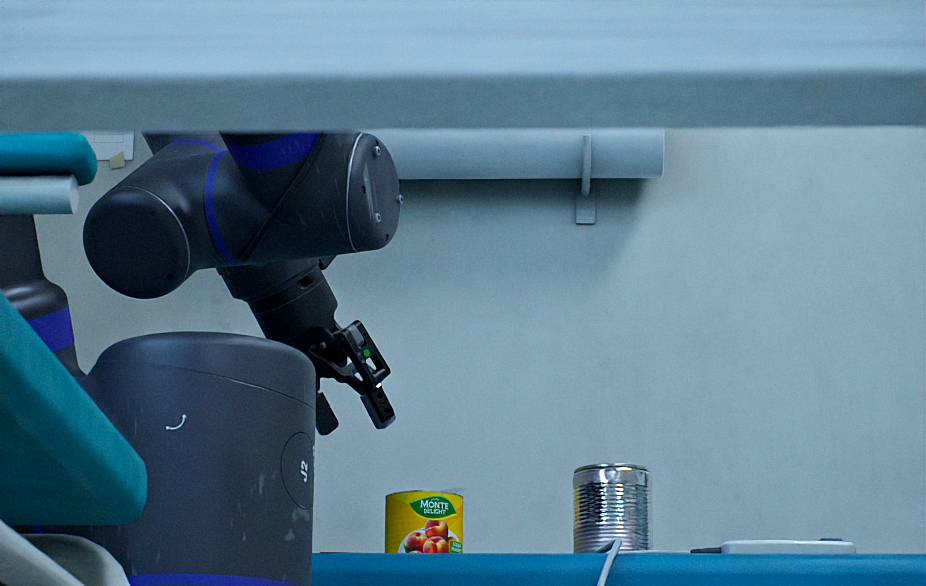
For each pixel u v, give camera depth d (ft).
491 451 8.869
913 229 9.066
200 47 1.949
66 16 1.962
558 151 8.824
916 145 9.169
